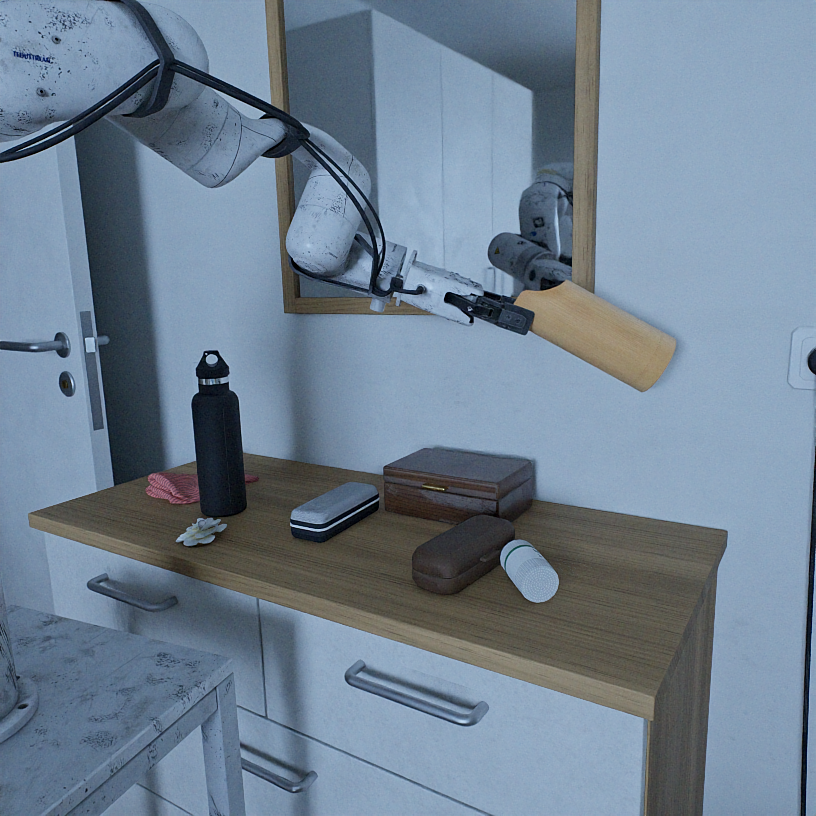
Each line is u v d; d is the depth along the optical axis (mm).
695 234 935
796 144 855
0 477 1605
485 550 839
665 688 648
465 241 1105
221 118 674
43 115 522
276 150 750
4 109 507
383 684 799
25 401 1477
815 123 841
